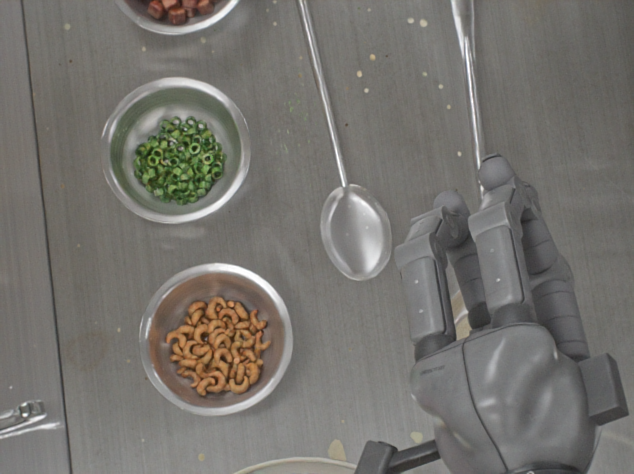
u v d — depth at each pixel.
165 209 1.328
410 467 0.942
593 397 0.895
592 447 0.896
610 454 1.300
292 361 1.318
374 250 1.331
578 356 0.953
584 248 1.333
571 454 0.884
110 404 1.314
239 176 1.305
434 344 0.909
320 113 1.359
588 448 0.893
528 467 0.877
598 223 1.337
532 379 0.879
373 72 1.365
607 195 1.342
